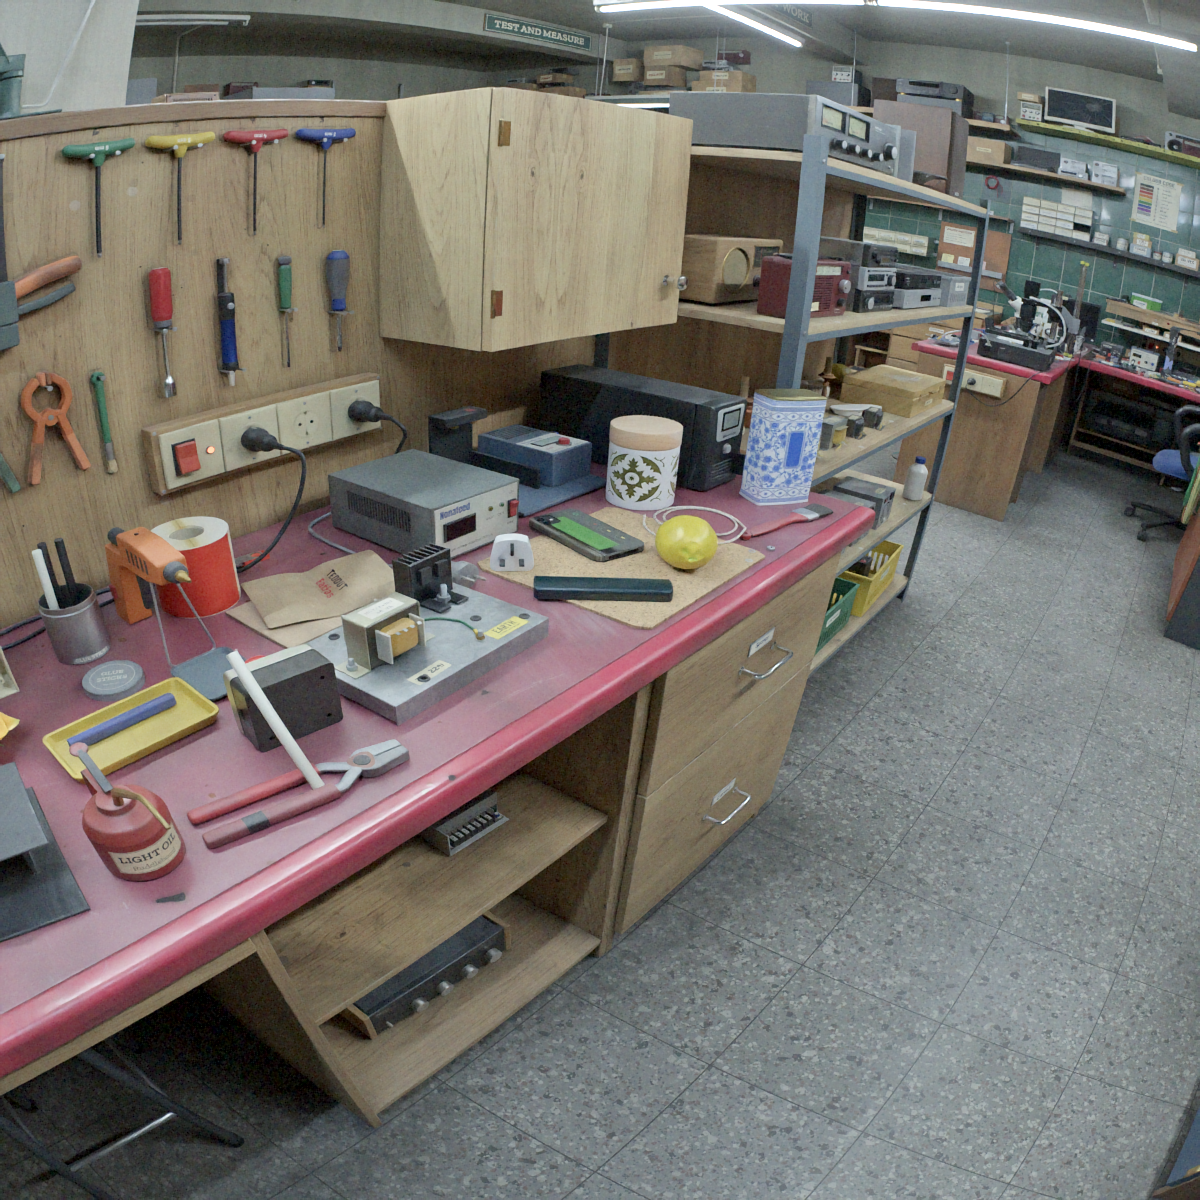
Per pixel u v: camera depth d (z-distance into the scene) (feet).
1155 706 7.075
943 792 6.028
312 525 3.770
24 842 1.647
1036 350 9.944
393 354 3.901
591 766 3.734
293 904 1.927
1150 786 5.982
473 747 2.437
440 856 3.536
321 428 3.640
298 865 1.958
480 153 2.919
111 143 2.218
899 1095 3.601
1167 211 11.829
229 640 2.884
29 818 1.723
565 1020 4.173
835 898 5.067
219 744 2.362
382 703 2.492
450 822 3.554
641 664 2.884
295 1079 3.616
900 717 6.921
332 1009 2.724
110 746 2.285
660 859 4.355
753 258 4.803
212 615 3.034
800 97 3.611
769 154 3.748
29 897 1.696
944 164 5.624
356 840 2.064
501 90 2.697
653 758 3.606
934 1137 3.293
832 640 7.458
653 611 3.176
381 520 3.514
